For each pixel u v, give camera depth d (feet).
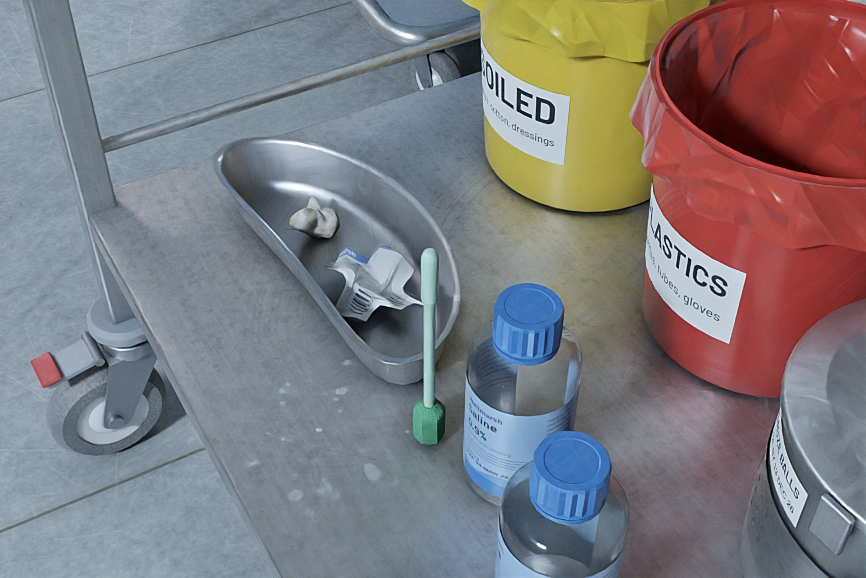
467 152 2.951
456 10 4.307
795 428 1.765
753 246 2.088
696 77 2.336
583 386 2.399
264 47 4.833
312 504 2.189
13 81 4.652
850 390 1.790
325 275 2.625
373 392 2.385
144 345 3.085
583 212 2.788
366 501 2.195
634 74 2.480
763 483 1.939
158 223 2.754
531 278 2.626
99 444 3.265
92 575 3.056
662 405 2.364
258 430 2.314
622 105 2.538
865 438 1.725
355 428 2.319
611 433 2.312
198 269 2.643
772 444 1.913
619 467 2.253
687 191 2.066
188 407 2.374
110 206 2.789
